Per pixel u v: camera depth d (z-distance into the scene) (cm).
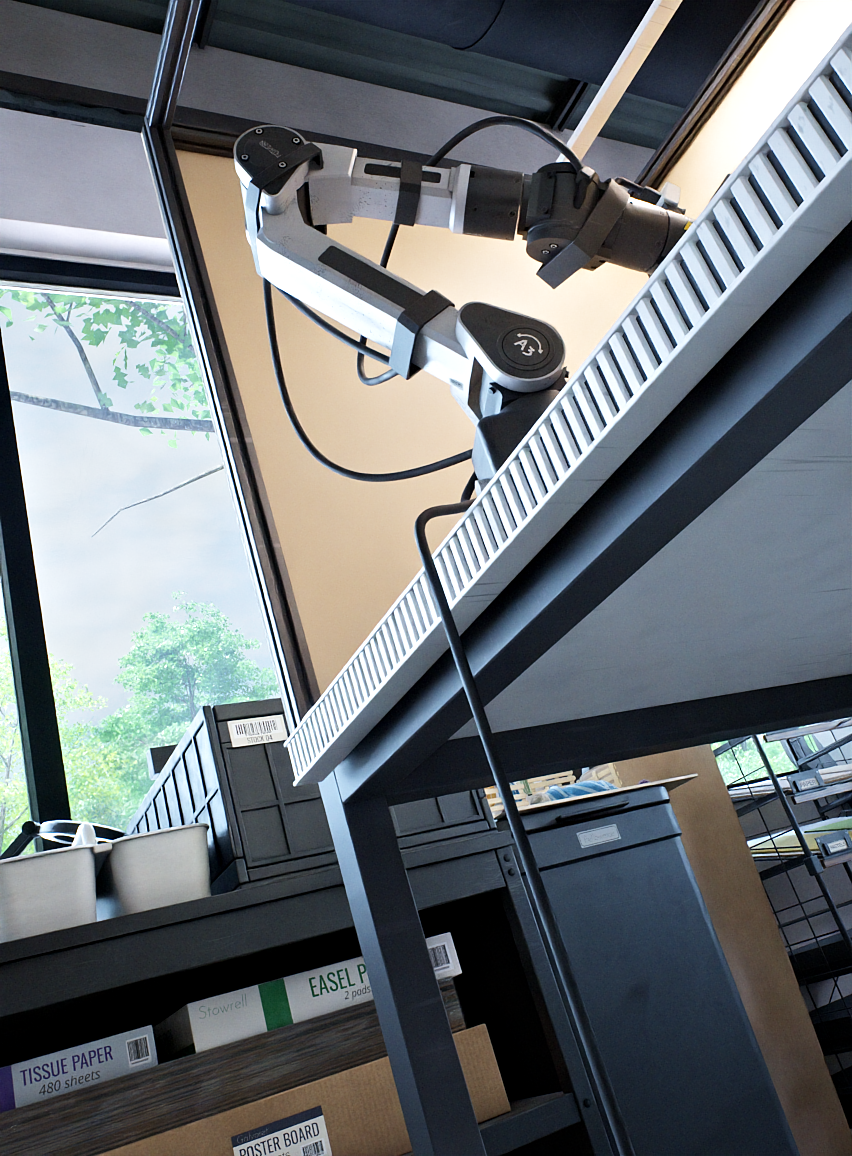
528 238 85.5
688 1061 152.4
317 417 125.9
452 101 416.3
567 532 61.5
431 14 267.1
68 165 283.9
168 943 122.2
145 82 332.3
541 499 56.9
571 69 300.4
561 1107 132.9
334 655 108.9
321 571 113.9
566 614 66.0
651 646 95.0
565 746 108.7
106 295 287.4
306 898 132.5
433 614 68.6
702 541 74.5
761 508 72.2
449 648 74.9
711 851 203.9
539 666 89.9
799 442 64.1
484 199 83.7
